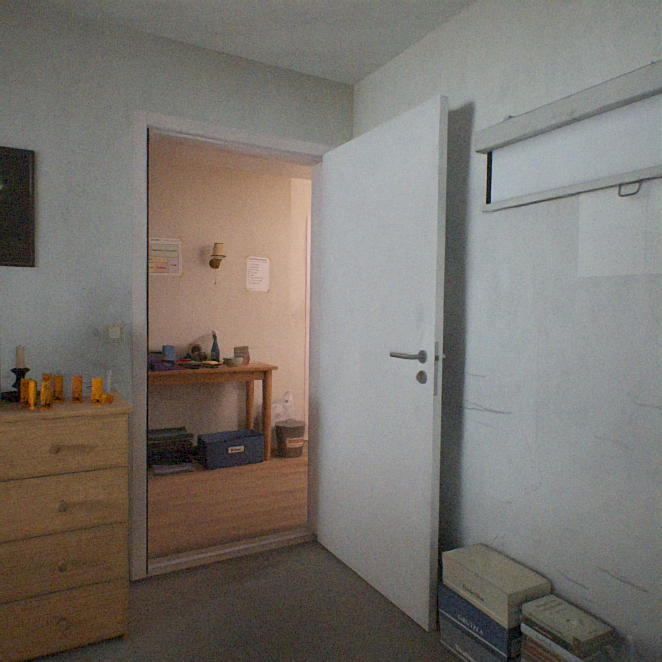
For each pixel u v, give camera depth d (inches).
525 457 72.88
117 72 88.79
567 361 67.08
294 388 192.85
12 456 67.62
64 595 71.21
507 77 75.28
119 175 89.57
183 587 90.93
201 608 84.65
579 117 62.49
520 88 73.29
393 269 85.80
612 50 61.68
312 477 114.40
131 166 90.44
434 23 86.61
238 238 180.28
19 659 68.91
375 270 90.29
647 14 58.16
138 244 91.20
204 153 161.10
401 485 84.24
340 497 100.97
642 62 58.67
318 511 108.79
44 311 84.93
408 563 82.78
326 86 108.01
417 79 92.79
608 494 62.40
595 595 63.91
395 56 98.02
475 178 80.80
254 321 184.29
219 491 138.99
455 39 84.44
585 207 64.67
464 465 83.19
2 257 81.60
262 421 182.53
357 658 73.04
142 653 73.41
